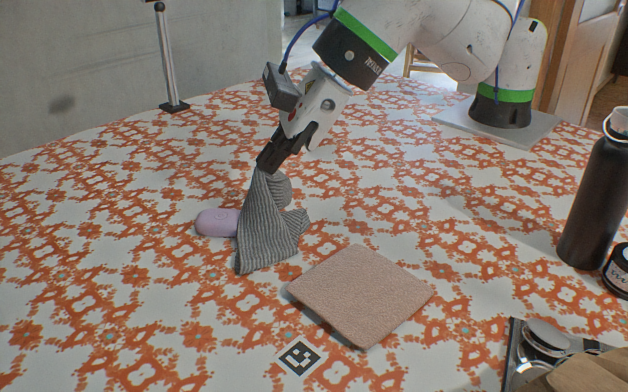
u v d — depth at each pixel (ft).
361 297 1.897
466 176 2.925
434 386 1.607
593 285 2.058
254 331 1.811
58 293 1.957
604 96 13.466
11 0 5.380
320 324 1.847
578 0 5.427
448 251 2.265
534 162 3.114
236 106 3.925
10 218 2.438
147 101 7.382
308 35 19.233
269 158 2.162
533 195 2.738
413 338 1.794
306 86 2.037
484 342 1.779
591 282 2.076
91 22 6.183
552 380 1.306
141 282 2.037
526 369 1.521
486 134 3.420
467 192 2.755
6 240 2.268
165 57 3.571
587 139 3.479
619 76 15.472
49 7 5.691
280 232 2.273
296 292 1.923
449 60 1.999
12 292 1.949
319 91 1.938
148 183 2.786
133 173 2.890
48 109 6.198
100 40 6.391
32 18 5.595
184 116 3.714
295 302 1.949
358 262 2.078
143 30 6.842
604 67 13.468
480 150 3.257
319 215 2.516
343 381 1.622
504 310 1.927
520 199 2.696
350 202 2.637
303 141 2.023
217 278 2.070
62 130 6.477
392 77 4.705
